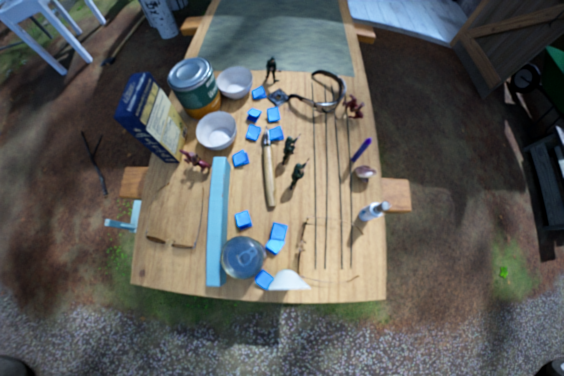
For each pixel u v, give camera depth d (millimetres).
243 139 512
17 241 974
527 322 992
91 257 1008
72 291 937
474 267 1102
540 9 793
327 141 522
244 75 540
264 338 965
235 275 337
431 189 1232
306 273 436
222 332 961
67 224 1046
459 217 1191
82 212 1076
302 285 306
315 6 699
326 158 506
